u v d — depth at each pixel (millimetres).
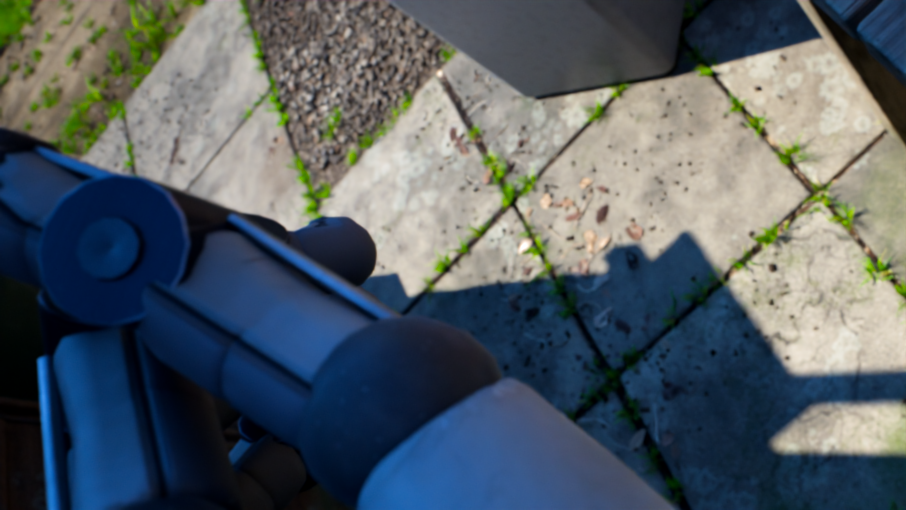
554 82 1504
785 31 1327
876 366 1096
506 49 1410
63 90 2910
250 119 2154
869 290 1131
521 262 1494
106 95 2687
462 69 1742
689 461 1203
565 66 1439
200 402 97
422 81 1818
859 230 1164
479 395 83
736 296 1239
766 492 1128
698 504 1176
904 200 1141
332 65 2032
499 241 1539
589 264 1407
